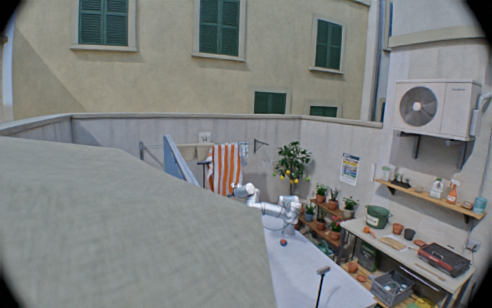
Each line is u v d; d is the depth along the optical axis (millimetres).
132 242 265
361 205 3132
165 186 505
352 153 3239
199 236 318
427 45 2184
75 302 171
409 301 2265
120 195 348
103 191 346
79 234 245
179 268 252
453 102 1745
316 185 3768
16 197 255
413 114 2136
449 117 1787
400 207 2602
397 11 2436
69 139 2781
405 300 2286
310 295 1672
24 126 1574
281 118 4094
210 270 264
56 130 2330
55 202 278
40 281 173
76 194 310
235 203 471
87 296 181
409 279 2387
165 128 3362
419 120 2106
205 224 350
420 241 2315
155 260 251
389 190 2645
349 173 3298
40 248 205
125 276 217
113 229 274
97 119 2986
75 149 711
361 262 2911
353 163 3223
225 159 3315
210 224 354
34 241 210
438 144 2182
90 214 283
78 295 178
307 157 4154
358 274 2764
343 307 1549
